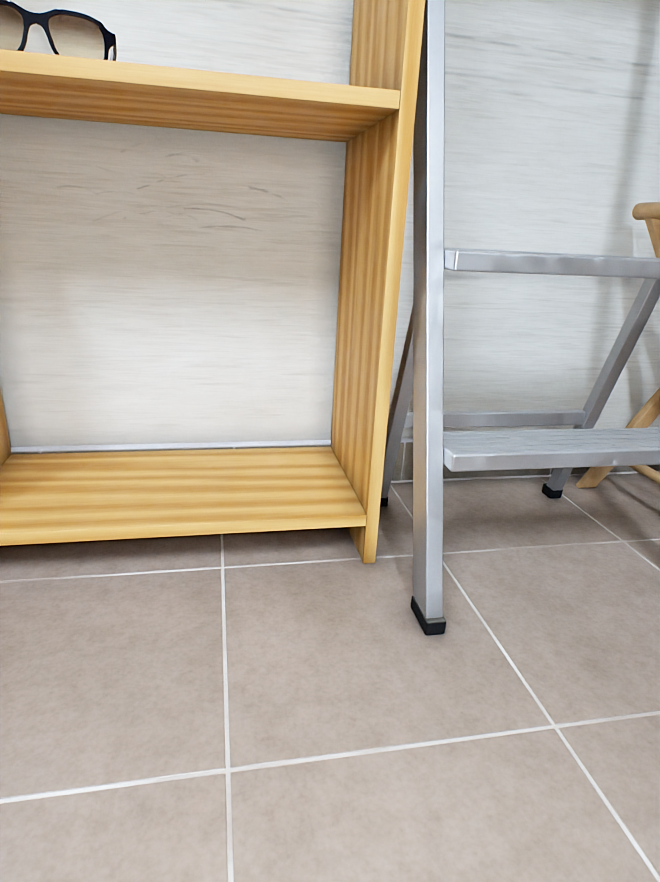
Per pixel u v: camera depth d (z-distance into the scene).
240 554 0.829
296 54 0.820
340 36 0.822
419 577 0.698
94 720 0.542
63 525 0.726
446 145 0.904
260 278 0.923
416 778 0.500
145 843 0.437
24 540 0.710
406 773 0.505
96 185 0.831
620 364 0.883
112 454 0.954
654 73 0.925
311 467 0.943
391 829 0.457
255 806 0.469
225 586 0.753
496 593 0.768
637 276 0.674
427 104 0.637
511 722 0.564
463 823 0.464
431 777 0.502
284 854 0.434
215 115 0.702
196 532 0.752
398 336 1.003
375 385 0.735
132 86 0.573
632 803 0.488
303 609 0.716
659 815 0.479
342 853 0.437
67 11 0.570
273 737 0.534
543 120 0.919
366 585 0.771
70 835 0.440
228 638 0.659
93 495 0.809
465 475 1.124
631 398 1.145
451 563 0.833
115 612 0.693
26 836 0.438
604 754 0.534
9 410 0.922
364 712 0.567
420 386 0.679
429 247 0.649
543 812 0.476
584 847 0.450
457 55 0.861
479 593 0.766
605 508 1.033
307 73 0.831
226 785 0.486
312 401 1.017
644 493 1.104
